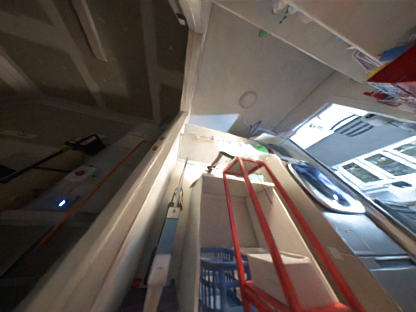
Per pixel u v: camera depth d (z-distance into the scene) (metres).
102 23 1.196
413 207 1.638
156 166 0.629
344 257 0.593
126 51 1.382
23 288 0.579
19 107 1.584
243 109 1.854
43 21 1.196
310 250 0.736
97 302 0.269
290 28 0.819
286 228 0.874
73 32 1.258
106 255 0.318
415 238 0.713
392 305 0.447
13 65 1.536
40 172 0.783
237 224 1.187
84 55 1.426
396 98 0.696
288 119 1.881
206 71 1.422
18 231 0.719
